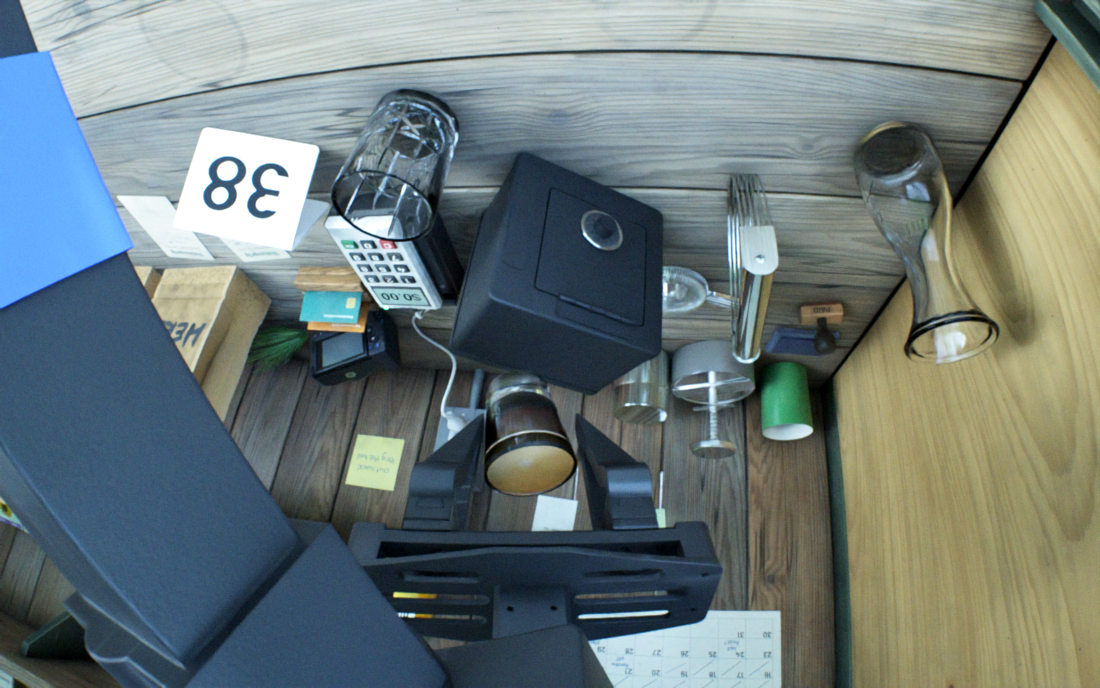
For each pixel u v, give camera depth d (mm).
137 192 557
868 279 553
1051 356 305
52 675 536
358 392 899
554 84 397
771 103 385
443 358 859
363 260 525
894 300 567
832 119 387
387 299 591
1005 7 275
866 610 556
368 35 369
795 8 314
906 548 488
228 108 439
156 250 667
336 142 471
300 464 842
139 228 623
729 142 425
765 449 773
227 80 410
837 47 332
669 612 212
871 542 573
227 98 429
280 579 54
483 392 874
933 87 342
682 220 515
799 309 623
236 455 55
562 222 443
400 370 912
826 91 366
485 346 452
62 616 639
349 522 785
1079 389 275
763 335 685
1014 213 349
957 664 361
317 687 54
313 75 408
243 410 906
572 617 207
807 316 601
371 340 708
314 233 599
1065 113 283
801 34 330
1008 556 327
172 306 672
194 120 453
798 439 773
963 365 420
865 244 505
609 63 375
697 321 675
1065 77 278
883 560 535
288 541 59
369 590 65
